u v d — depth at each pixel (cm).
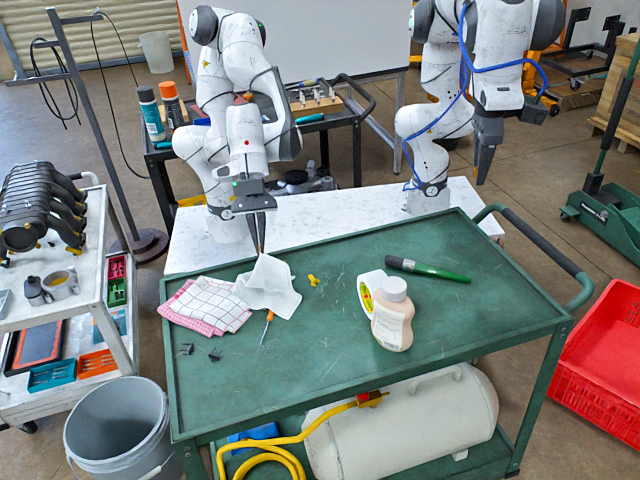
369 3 260.1
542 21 89.0
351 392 101.2
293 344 110.7
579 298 115.2
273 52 259.3
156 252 276.7
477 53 88.8
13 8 505.7
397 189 187.4
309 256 135.3
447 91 144.0
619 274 245.0
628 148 336.4
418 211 170.7
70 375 183.1
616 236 253.9
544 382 124.1
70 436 154.5
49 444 189.5
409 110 151.6
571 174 321.7
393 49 279.0
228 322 113.9
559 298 234.3
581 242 266.3
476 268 127.3
